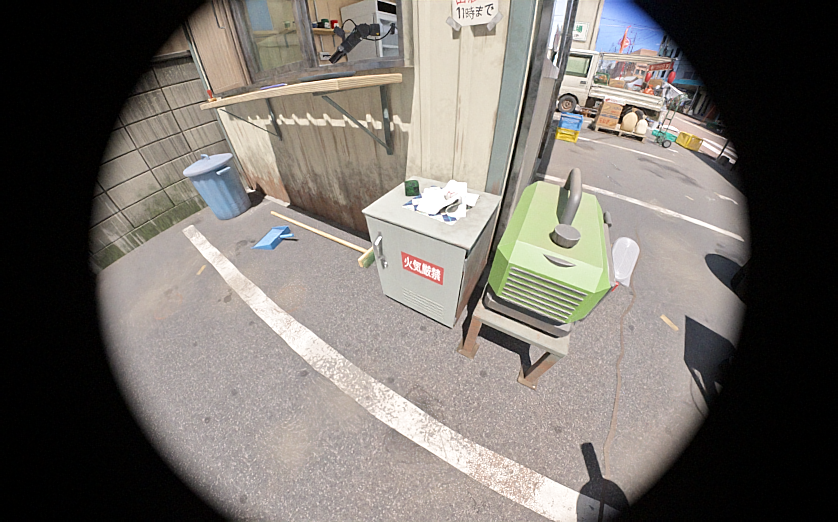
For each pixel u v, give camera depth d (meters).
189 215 1.856
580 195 0.509
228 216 1.741
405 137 0.904
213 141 1.824
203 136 1.731
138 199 1.434
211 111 1.704
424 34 0.608
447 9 0.540
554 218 0.576
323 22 1.914
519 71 0.552
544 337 0.627
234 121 1.570
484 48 0.567
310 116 1.095
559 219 0.572
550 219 0.572
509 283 0.552
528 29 0.475
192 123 1.609
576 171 0.608
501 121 0.666
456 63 0.632
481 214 0.716
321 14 1.985
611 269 0.468
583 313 0.508
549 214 0.591
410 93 0.772
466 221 0.688
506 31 0.512
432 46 0.631
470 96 0.678
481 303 0.730
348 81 0.518
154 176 1.497
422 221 0.693
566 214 0.530
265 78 1.074
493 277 0.604
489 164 0.780
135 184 1.382
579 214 0.591
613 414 0.662
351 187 1.295
